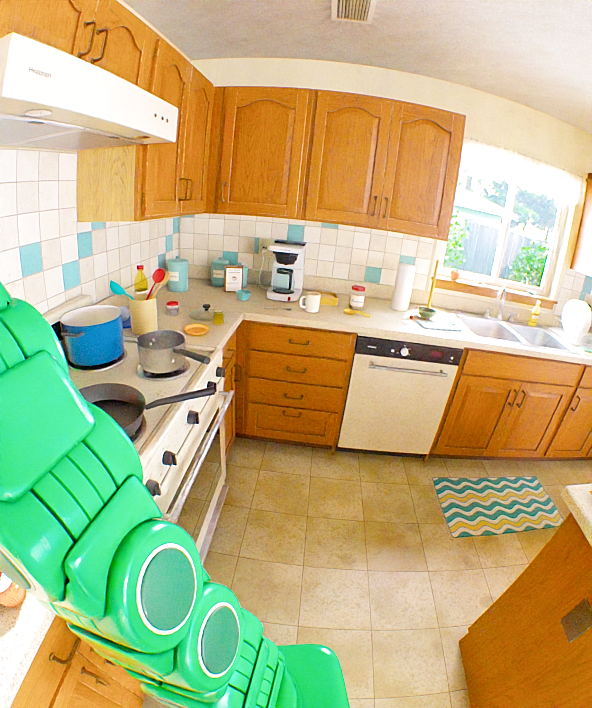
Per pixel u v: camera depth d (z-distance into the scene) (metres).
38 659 0.315
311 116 1.598
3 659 0.240
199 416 1.098
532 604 0.723
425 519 1.689
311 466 2.032
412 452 2.055
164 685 0.184
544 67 1.091
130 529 0.176
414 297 2.249
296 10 1.108
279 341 1.809
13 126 0.498
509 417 1.911
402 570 1.390
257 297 2.003
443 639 1.049
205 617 0.202
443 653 0.988
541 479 1.977
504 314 2.241
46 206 0.950
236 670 0.226
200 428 1.112
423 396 1.887
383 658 0.989
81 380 1.001
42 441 0.144
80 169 1.059
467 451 2.031
